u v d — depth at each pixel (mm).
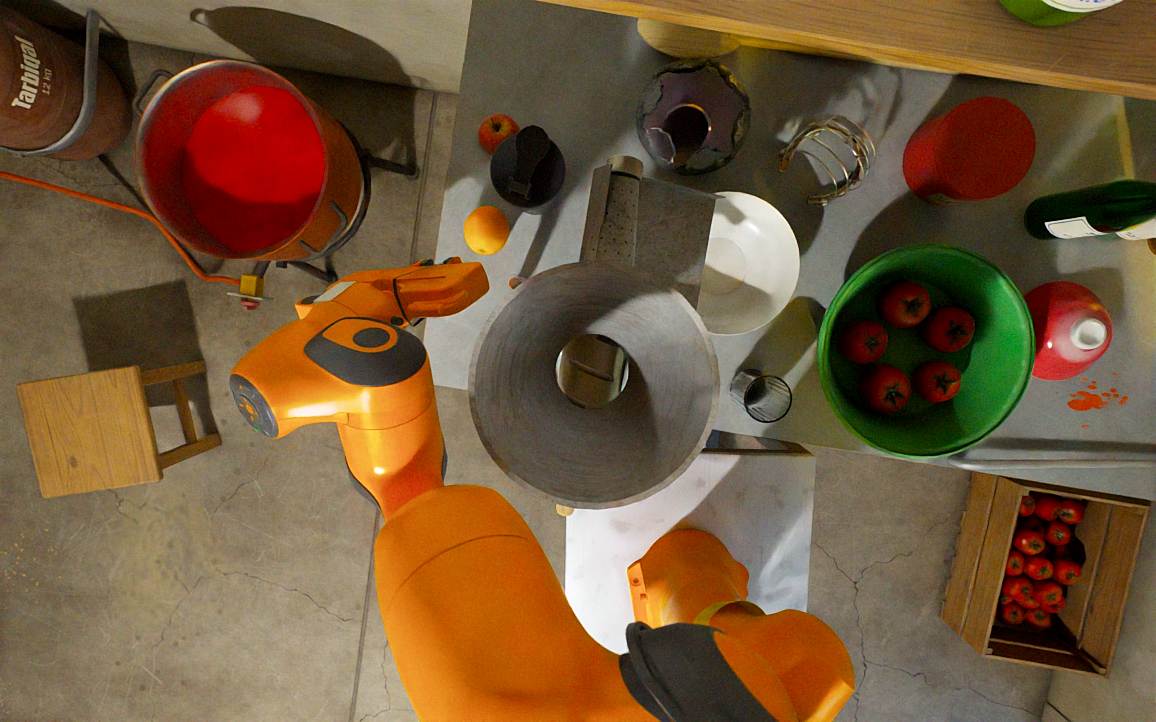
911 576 1816
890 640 1835
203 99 1272
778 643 619
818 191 928
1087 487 969
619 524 974
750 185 928
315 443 1784
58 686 1855
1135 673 1610
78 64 1493
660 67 912
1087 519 1748
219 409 1776
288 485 1796
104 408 1471
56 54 1434
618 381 728
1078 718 1746
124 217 1726
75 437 1478
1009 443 963
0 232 1731
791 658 605
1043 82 504
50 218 1727
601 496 607
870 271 863
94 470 1486
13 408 1777
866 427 898
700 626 381
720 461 964
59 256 1737
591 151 924
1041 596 1688
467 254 939
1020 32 487
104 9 1467
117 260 1737
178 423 1780
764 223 899
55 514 1806
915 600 1823
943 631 1832
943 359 945
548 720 319
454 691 323
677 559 908
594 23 907
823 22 486
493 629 337
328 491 1797
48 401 1470
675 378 634
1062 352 898
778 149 923
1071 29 486
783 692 356
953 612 1762
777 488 968
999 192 839
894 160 924
